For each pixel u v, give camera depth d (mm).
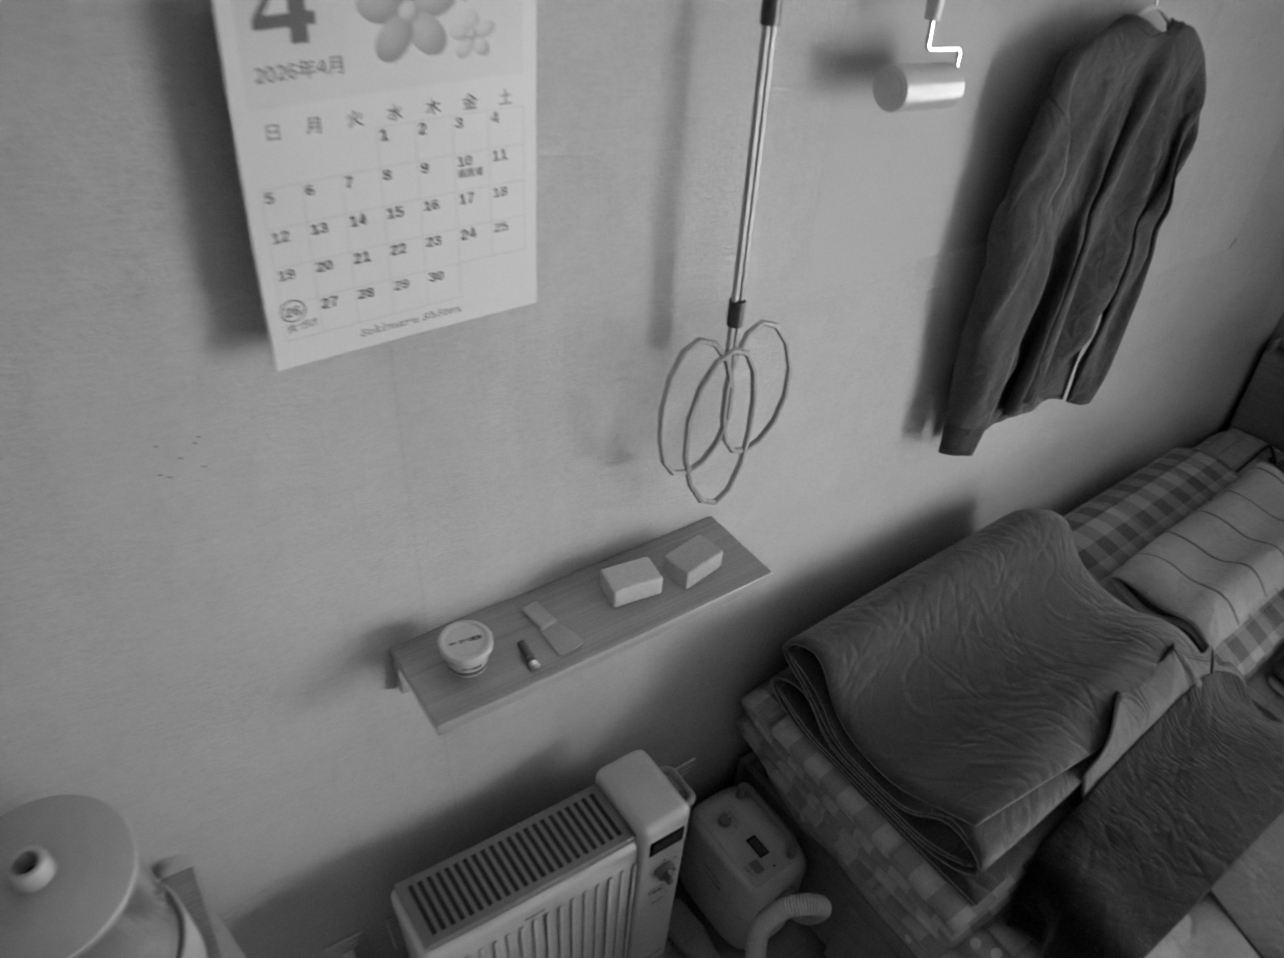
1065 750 1269
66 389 671
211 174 650
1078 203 1283
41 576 741
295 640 957
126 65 573
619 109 826
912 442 1488
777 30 874
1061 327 1410
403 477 923
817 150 999
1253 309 2213
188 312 699
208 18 587
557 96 783
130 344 684
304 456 840
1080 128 1151
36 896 716
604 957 1425
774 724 1472
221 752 982
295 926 1255
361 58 628
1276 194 1890
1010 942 1274
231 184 663
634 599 1123
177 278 678
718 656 1507
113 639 820
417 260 751
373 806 1199
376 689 1074
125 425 717
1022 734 1301
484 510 1015
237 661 925
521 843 1222
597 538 1156
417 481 937
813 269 1108
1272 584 1677
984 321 1274
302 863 1180
